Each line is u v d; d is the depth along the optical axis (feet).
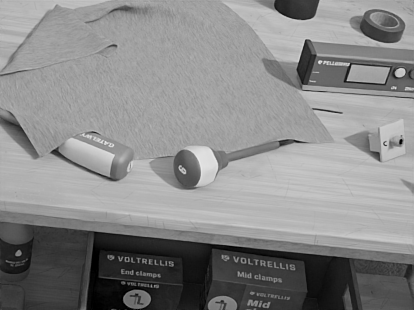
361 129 3.875
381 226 3.423
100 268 4.930
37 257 5.397
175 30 4.193
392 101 4.081
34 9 4.125
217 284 4.993
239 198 3.399
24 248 5.082
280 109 3.867
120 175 3.309
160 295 4.983
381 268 6.241
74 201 3.229
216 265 5.055
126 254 5.043
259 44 4.232
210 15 4.350
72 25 4.013
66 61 3.854
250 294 5.036
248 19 4.398
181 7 4.358
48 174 3.311
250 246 3.489
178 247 5.268
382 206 3.513
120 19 4.180
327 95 4.024
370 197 3.541
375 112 3.991
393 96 4.114
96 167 3.319
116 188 3.319
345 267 5.053
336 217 3.416
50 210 3.211
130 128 3.591
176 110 3.732
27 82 3.694
